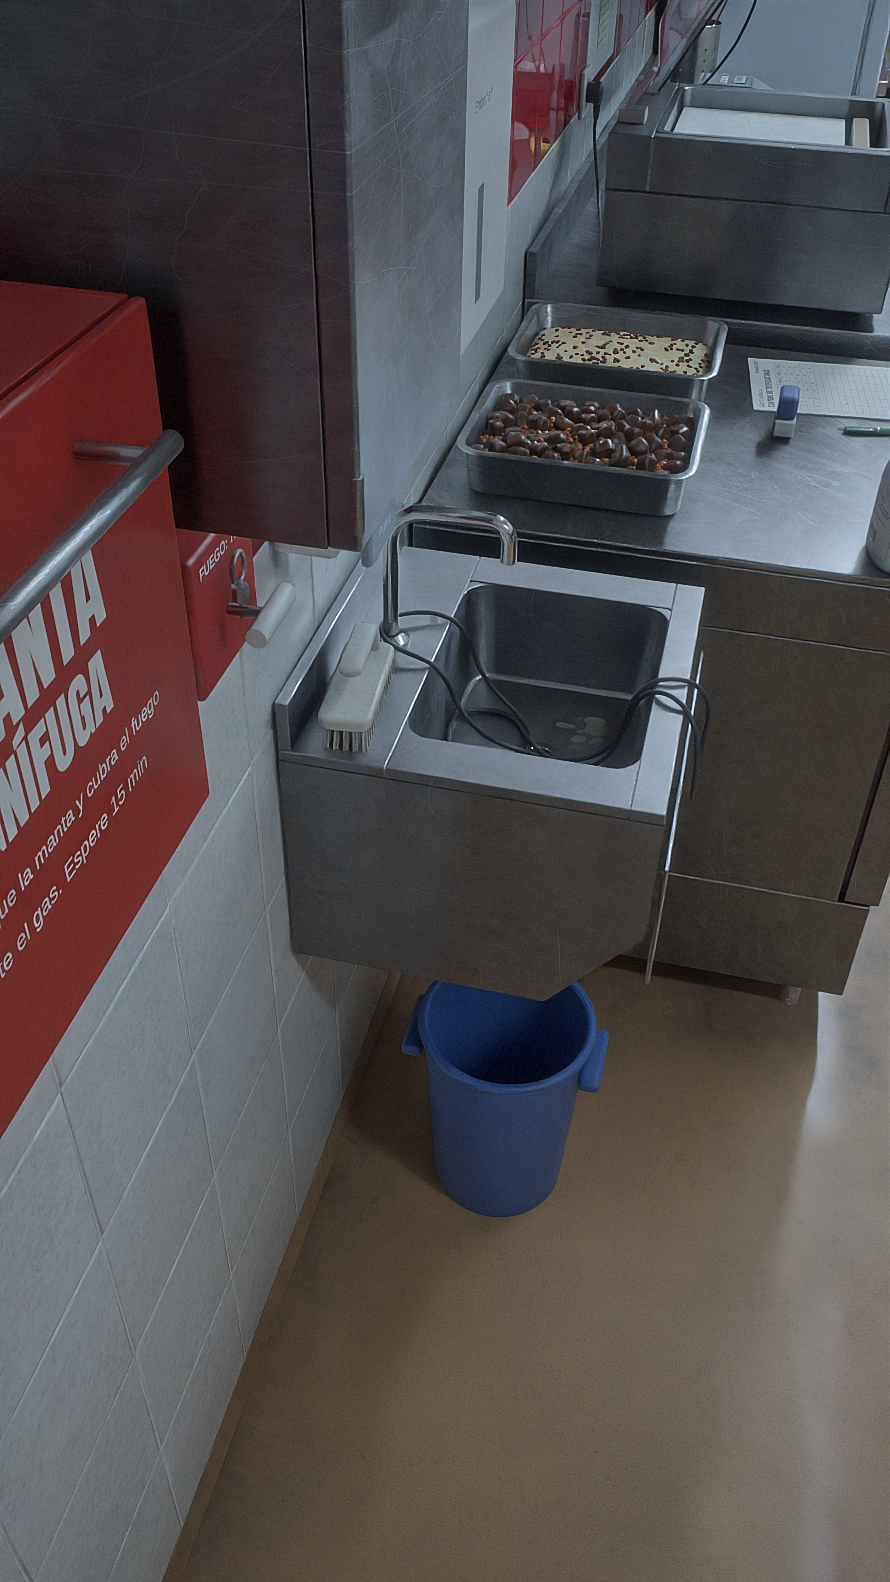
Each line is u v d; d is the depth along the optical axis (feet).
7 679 1.837
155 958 3.569
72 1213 3.302
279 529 2.361
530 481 5.633
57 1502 3.527
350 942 4.798
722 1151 6.374
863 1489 5.162
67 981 2.198
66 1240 3.293
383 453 2.385
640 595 5.095
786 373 6.863
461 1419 5.341
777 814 6.100
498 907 4.499
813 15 11.369
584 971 4.597
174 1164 4.011
